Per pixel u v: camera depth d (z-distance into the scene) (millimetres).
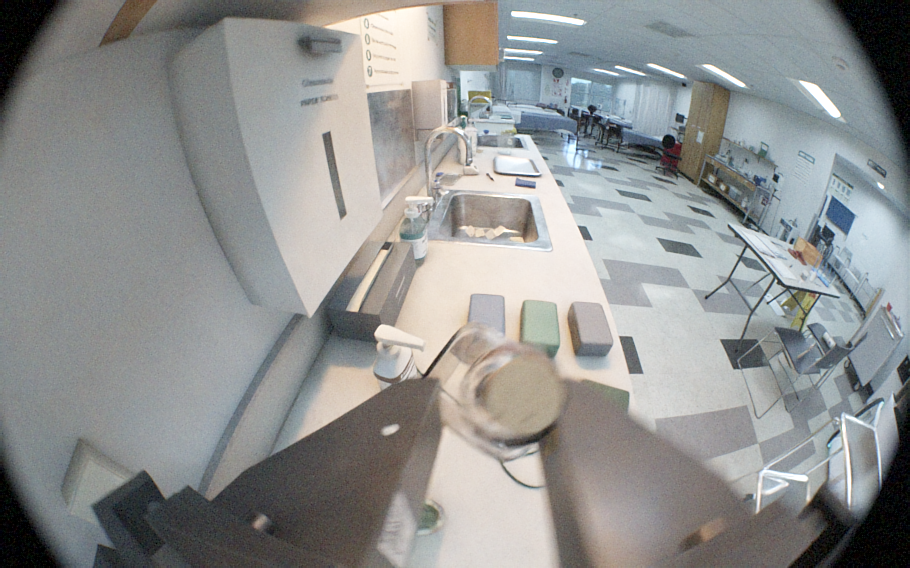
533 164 1400
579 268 690
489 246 774
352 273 561
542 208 974
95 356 103
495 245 773
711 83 3044
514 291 629
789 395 854
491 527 270
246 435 295
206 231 251
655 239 2530
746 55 1084
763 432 779
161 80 125
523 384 54
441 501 303
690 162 4610
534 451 350
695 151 4328
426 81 864
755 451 721
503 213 1103
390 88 711
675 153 5060
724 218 3222
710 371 1248
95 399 93
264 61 168
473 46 1250
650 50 2950
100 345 111
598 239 2503
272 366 366
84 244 92
